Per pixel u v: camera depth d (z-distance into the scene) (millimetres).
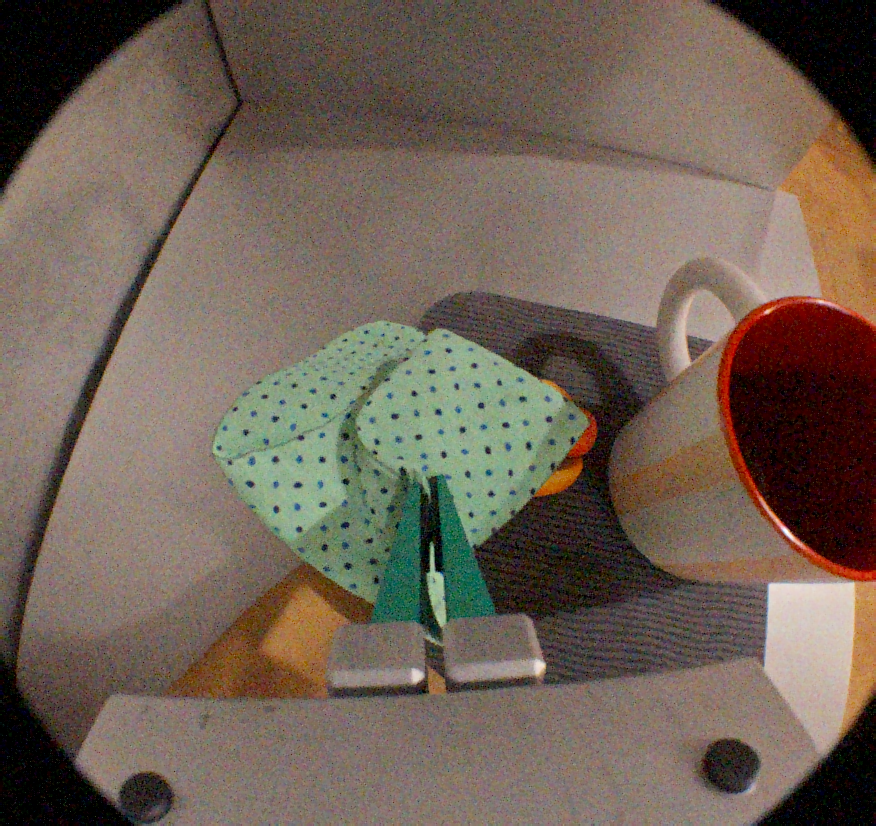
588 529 182
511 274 224
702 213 245
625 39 194
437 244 228
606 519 184
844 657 169
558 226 236
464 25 203
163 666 161
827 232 1214
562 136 257
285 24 211
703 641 169
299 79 244
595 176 250
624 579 176
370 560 154
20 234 140
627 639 169
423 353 157
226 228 228
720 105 214
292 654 151
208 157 250
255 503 142
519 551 178
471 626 67
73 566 170
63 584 168
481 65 223
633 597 174
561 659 166
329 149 249
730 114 218
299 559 177
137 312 210
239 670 154
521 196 242
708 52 188
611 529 182
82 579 169
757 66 186
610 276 227
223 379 200
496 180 245
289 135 252
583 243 233
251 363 203
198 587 171
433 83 238
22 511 165
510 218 236
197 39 205
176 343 205
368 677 59
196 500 182
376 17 204
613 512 185
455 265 225
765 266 235
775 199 254
